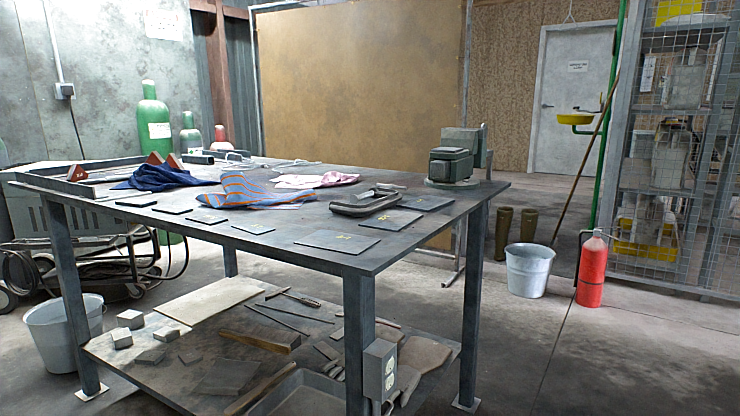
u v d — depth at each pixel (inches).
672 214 130.02
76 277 63.39
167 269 116.67
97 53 119.75
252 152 182.96
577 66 235.55
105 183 57.42
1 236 94.06
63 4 111.66
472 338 61.17
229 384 55.39
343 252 31.61
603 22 221.24
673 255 97.57
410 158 111.18
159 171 54.00
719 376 71.92
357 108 116.24
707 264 96.42
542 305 95.87
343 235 35.31
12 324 89.29
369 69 111.29
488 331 85.34
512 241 137.74
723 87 88.13
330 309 75.01
